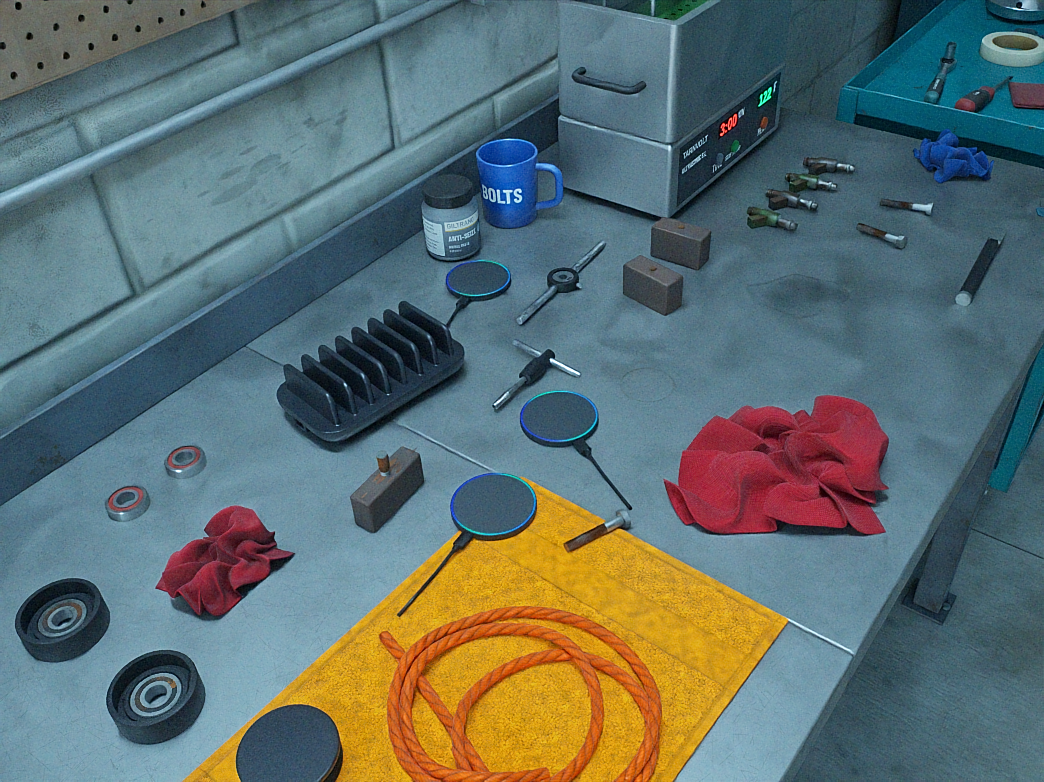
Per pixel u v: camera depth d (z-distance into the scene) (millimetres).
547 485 958
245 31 1038
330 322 1185
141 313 1061
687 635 811
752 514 911
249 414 1061
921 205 1310
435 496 953
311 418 1005
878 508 915
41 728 777
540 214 1361
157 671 794
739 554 881
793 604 836
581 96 1283
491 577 868
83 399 1002
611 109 1265
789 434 959
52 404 977
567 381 1079
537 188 1328
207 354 1113
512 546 894
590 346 1126
